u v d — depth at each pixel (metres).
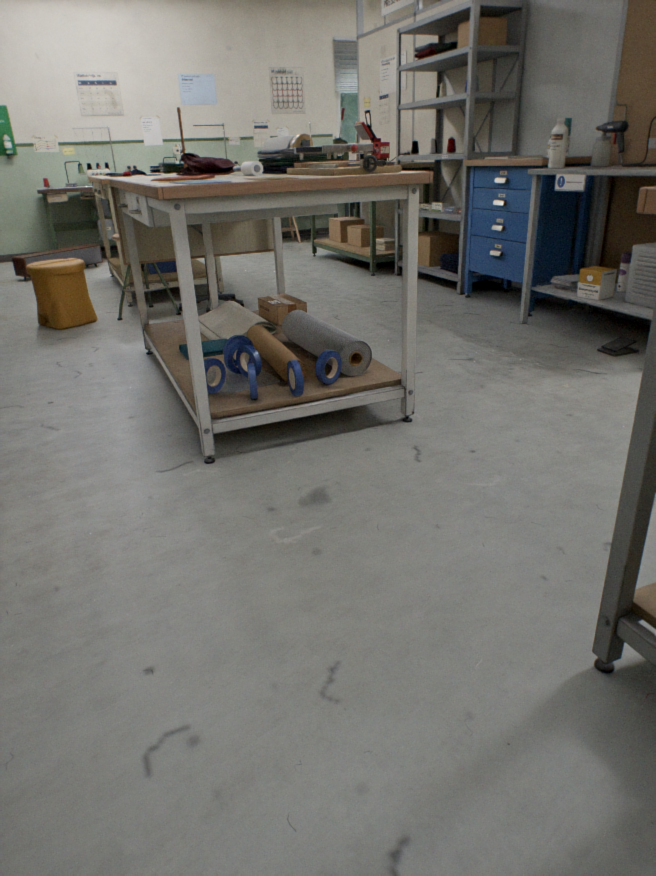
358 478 2.023
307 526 1.772
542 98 3.972
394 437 2.304
